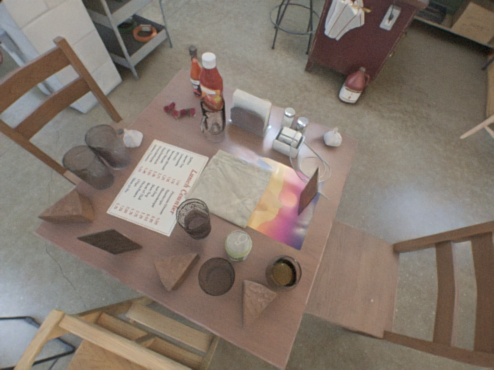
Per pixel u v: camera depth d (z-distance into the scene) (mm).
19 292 1216
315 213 720
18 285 1229
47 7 1248
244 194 721
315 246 677
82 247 628
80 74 939
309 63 2041
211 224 682
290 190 746
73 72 1525
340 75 2130
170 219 677
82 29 1459
